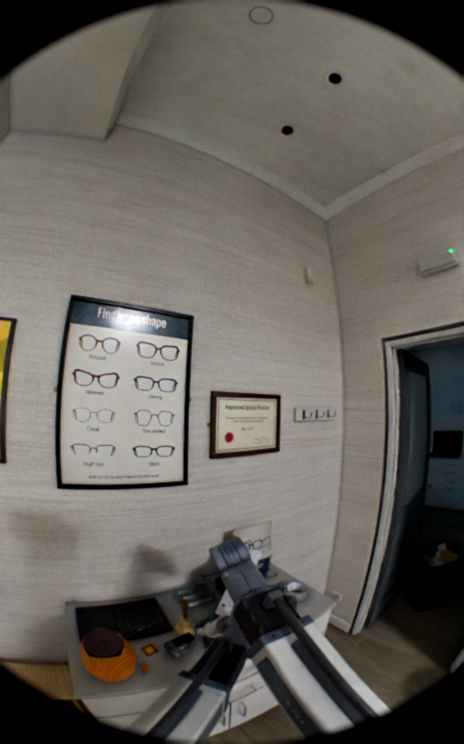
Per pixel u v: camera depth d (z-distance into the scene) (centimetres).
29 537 57.2
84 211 80.0
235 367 111.7
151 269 95.0
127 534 77.4
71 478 69.9
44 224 70.7
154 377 90.9
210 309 108.1
